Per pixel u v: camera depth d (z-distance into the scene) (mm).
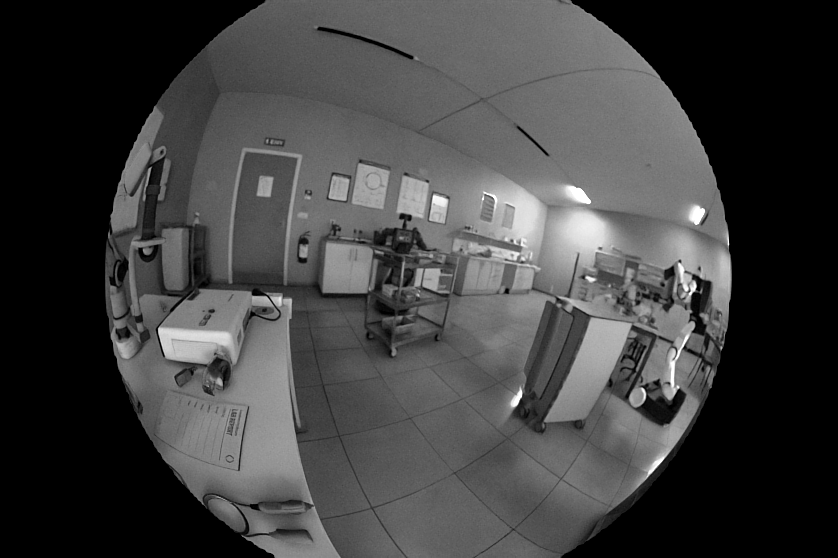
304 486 185
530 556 224
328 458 788
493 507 600
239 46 820
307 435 887
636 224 4124
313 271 3382
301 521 125
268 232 2846
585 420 1155
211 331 325
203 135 1774
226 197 2337
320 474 682
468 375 1761
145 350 220
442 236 4596
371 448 918
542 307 4715
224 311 418
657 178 2016
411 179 3881
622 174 2664
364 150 3289
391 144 3496
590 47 685
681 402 630
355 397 1287
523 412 1256
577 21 428
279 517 116
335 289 3039
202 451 141
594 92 1281
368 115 3123
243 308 480
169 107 562
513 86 1800
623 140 1781
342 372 1518
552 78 1410
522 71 1489
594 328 963
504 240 5518
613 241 4804
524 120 2459
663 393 931
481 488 721
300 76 1884
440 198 4322
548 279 6735
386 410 1229
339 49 1460
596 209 5219
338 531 410
